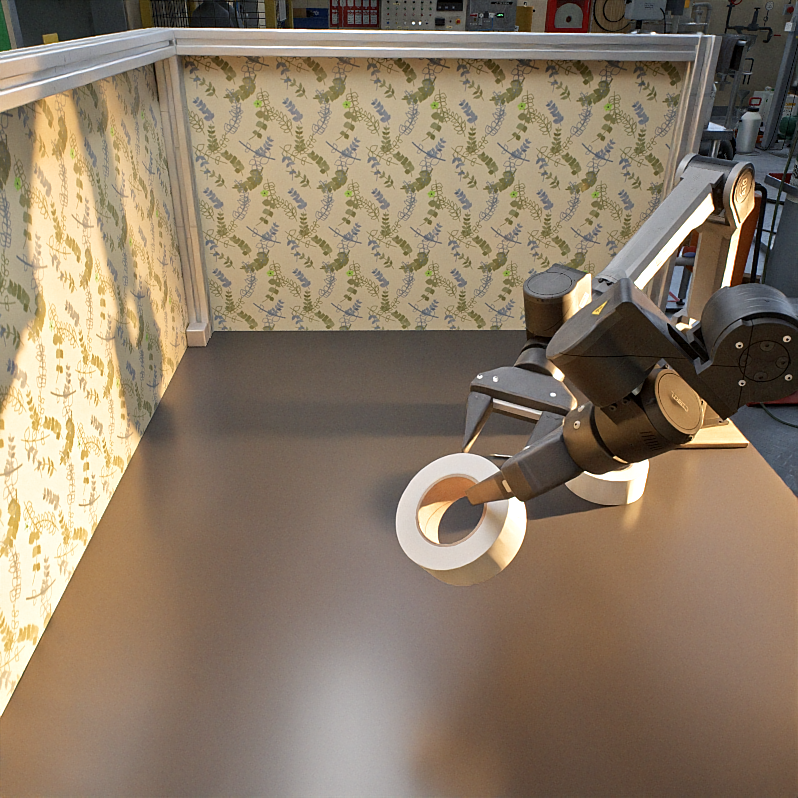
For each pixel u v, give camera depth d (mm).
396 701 729
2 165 718
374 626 815
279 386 1307
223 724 703
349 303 1500
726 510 1008
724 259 1038
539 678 756
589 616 832
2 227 717
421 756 677
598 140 1360
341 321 1519
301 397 1273
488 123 1338
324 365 1383
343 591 862
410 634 805
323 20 8607
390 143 1349
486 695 737
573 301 796
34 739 687
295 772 661
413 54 1241
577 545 940
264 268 1457
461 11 8527
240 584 870
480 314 1523
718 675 762
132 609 832
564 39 1238
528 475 557
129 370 1097
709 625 823
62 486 854
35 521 784
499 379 792
